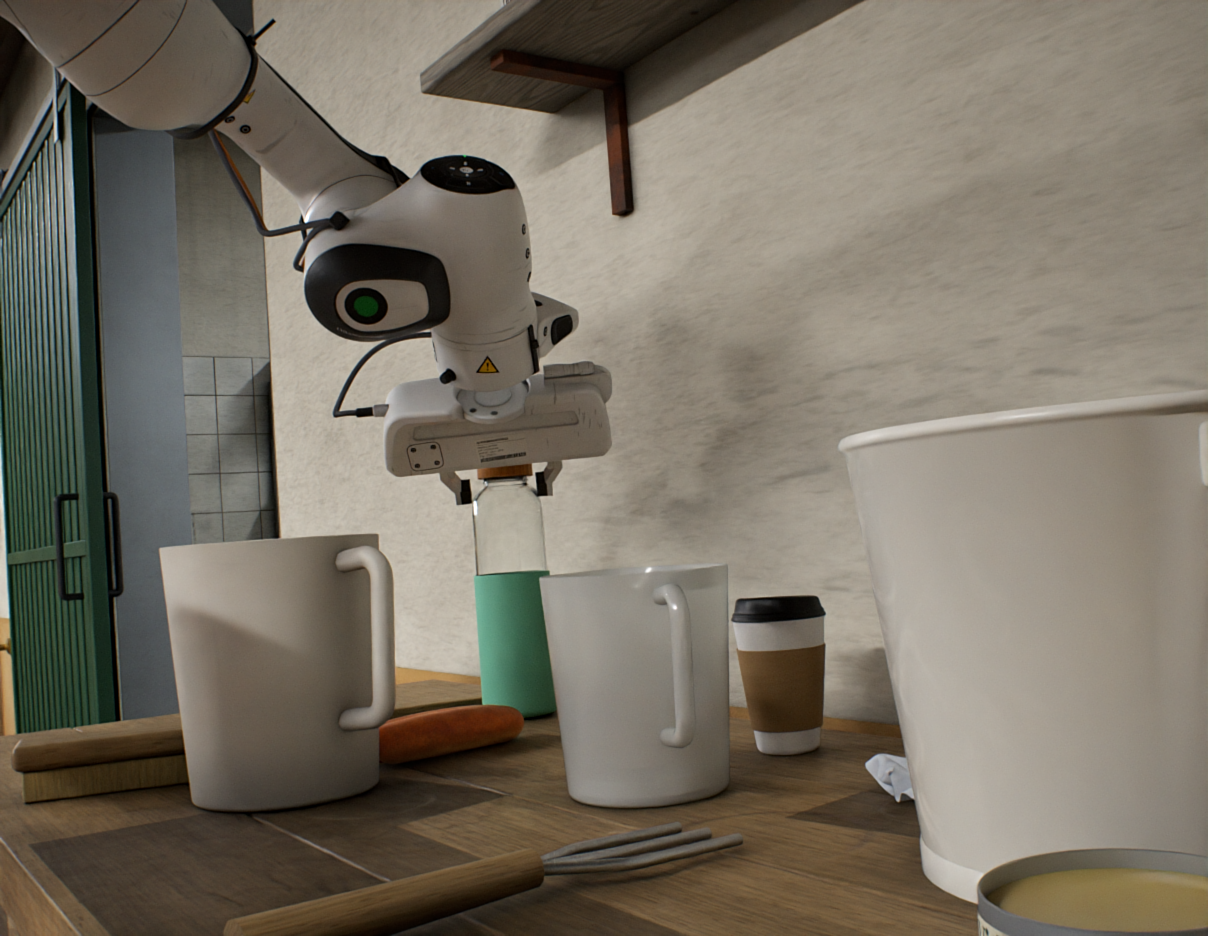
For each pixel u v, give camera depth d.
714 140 1.077
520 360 0.995
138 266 3.202
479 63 1.139
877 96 0.917
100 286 3.143
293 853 0.654
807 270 0.986
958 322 0.862
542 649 1.101
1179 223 0.721
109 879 0.621
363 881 0.589
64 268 3.140
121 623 3.107
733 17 1.050
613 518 1.226
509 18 1.057
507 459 1.077
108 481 3.117
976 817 0.483
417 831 0.688
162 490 3.193
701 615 0.714
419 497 1.593
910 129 0.891
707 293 1.092
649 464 1.173
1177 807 0.440
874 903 0.499
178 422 3.231
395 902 0.490
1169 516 0.429
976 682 0.473
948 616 0.480
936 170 0.873
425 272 0.916
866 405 0.938
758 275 1.035
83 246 3.003
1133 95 0.742
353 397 1.763
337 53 1.777
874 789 0.711
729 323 1.068
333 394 1.826
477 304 0.950
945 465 0.470
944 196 0.868
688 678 0.665
